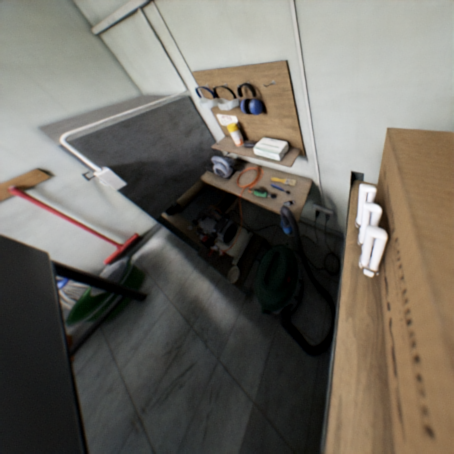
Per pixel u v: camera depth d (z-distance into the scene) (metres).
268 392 0.780
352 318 0.213
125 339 1.012
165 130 0.991
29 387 0.388
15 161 0.944
